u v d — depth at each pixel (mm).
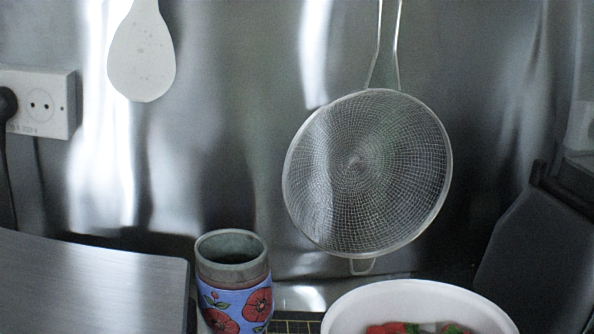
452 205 602
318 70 520
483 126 589
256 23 494
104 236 495
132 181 493
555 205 442
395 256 596
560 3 586
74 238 486
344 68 527
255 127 515
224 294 386
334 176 550
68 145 467
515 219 493
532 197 481
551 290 392
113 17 456
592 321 342
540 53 592
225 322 391
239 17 489
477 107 580
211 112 501
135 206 499
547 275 405
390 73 541
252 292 394
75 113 462
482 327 393
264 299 407
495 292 486
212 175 514
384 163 562
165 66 395
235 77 500
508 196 626
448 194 596
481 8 555
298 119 525
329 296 537
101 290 339
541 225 448
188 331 376
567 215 417
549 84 606
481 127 588
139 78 392
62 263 360
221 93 499
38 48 439
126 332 293
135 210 499
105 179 484
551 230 430
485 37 564
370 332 414
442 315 433
